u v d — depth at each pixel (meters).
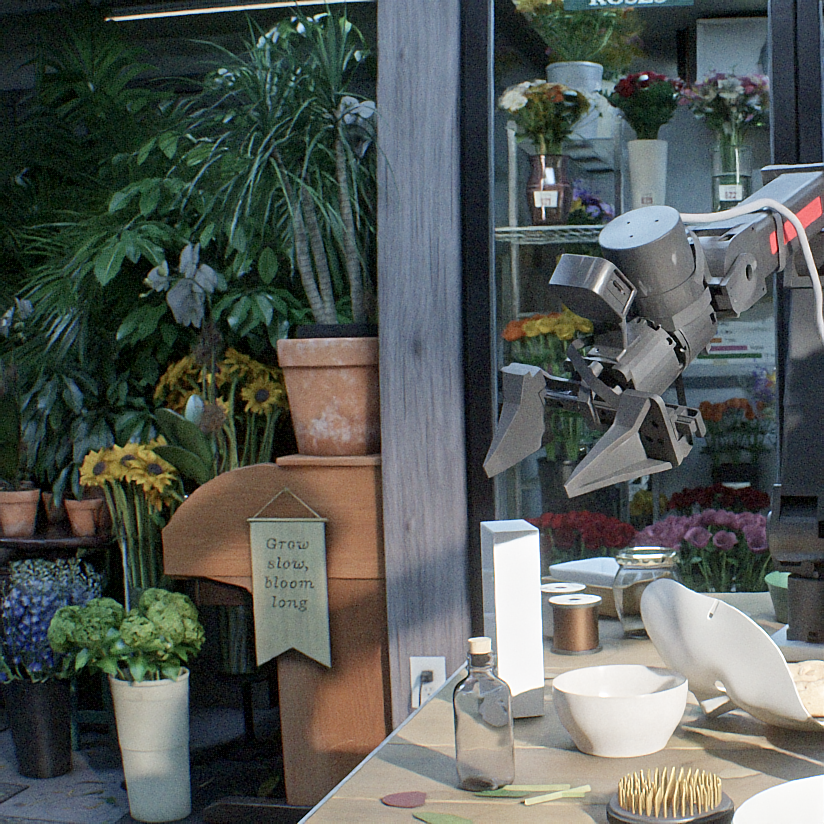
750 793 0.889
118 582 5.331
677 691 0.981
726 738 1.021
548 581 1.543
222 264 4.385
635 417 0.922
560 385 0.992
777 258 1.158
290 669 3.263
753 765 0.951
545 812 0.853
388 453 3.174
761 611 1.521
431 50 3.167
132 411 4.107
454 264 3.166
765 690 0.985
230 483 3.263
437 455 3.169
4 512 3.870
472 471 3.133
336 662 3.258
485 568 1.133
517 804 0.869
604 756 0.974
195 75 5.643
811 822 0.771
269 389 3.811
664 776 0.859
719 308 1.060
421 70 3.168
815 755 0.972
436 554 3.170
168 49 5.668
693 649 1.007
